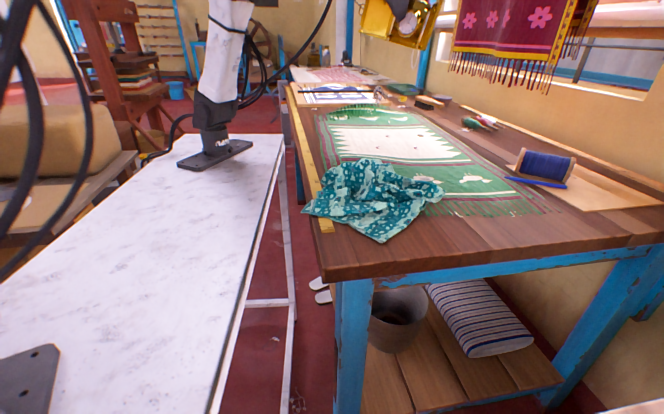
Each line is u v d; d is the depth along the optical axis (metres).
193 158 0.697
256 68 5.238
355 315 0.573
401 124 1.142
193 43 5.225
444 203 0.623
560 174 0.689
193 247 0.433
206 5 6.160
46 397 0.249
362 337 0.612
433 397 0.863
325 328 1.301
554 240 0.520
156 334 0.310
